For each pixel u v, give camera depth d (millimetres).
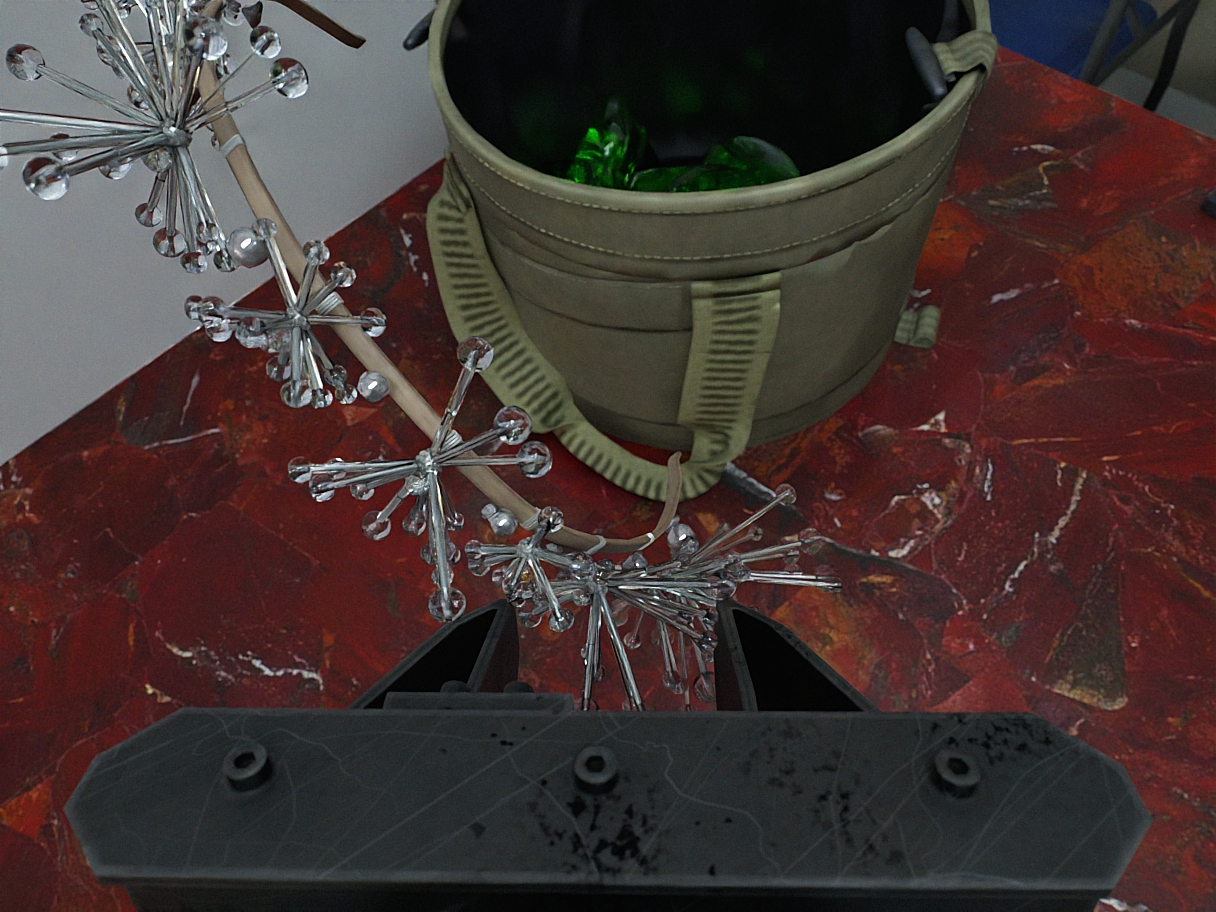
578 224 362
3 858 425
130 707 459
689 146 611
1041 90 632
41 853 425
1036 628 433
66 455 549
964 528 464
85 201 490
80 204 489
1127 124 606
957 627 437
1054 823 86
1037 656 426
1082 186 580
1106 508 461
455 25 432
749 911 101
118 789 92
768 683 160
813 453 496
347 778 92
